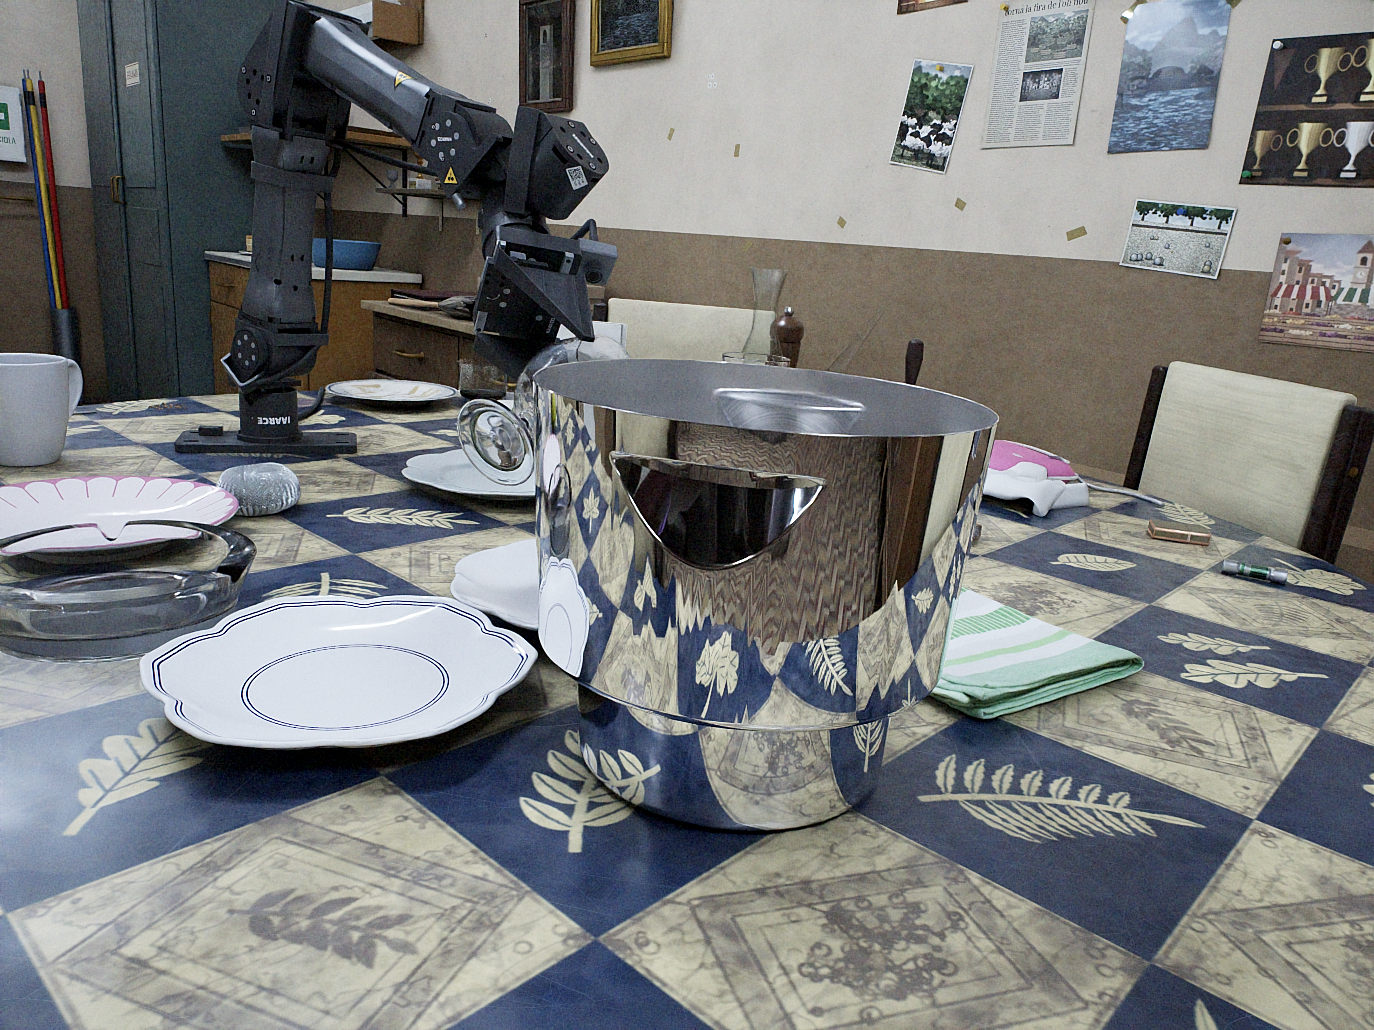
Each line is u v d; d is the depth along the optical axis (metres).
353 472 1.038
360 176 3.571
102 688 0.537
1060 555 0.943
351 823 0.435
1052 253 1.626
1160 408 1.319
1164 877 0.444
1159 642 0.735
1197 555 0.983
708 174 2.214
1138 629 0.759
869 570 0.393
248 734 0.475
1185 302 1.477
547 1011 0.339
